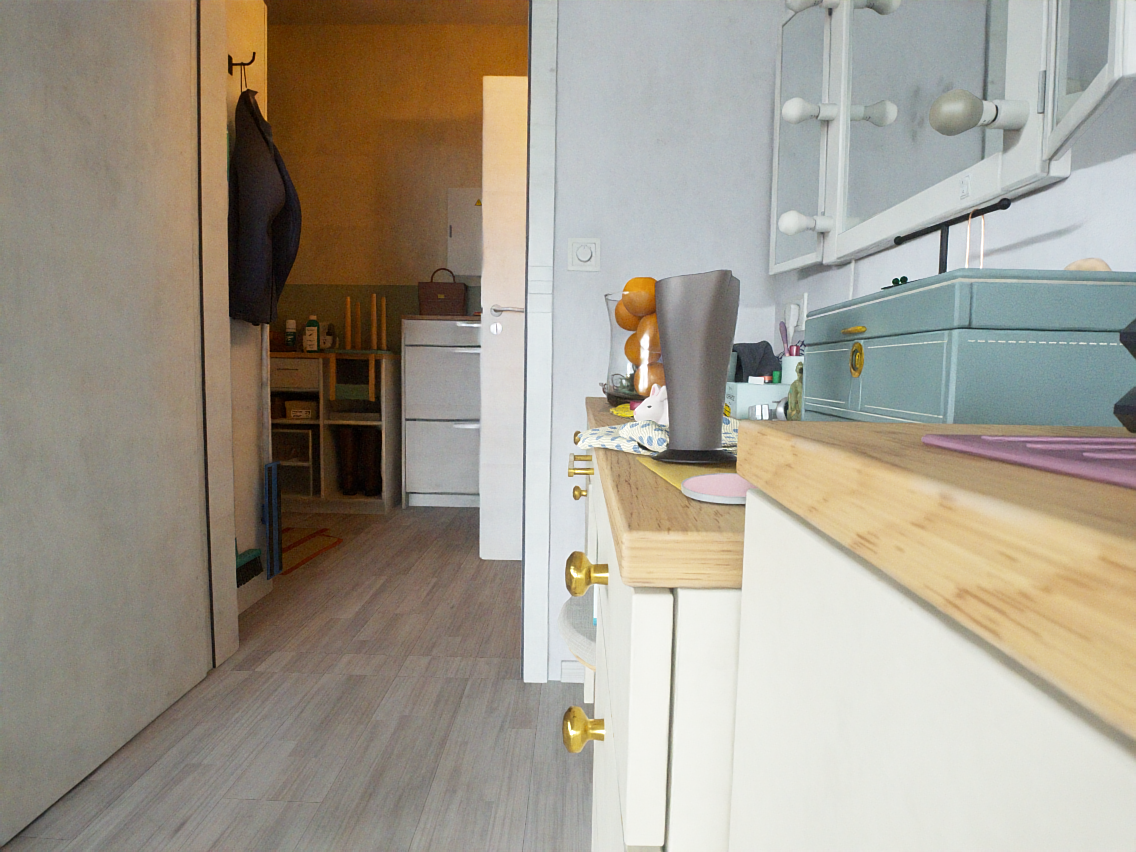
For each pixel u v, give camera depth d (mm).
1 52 976
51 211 1091
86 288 1179
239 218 1871
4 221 997
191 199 1532
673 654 278
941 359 322
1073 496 94
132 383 1314
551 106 1507
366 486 3469
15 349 1026
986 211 600
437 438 3541
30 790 1057
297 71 3638
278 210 1898
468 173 3679
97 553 1220
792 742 181
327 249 3722
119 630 1282
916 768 115
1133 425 160
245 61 1979
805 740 171
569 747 458
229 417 1709
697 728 271
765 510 214
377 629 1934
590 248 1541
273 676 1622
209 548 1629
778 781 193
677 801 273
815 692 165
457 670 1683
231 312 1850
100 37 1187
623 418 877
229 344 1710
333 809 1135
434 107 3649
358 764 1269
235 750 1301
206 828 1074
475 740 1364
